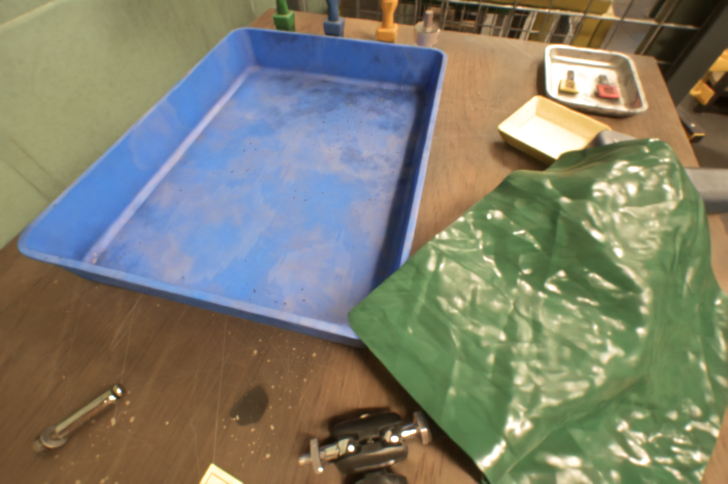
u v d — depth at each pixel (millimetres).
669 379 207
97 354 232
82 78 320
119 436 203
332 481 190
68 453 199
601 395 169
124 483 190
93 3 314
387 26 458
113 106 356
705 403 210
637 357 174
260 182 327
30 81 282
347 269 269
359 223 297
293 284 262
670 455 191
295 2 592
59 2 288
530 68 450
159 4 379
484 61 462
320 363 228
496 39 499
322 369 226
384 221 298
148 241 287
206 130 375
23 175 294
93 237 278
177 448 200
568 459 189
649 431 194
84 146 336
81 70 317
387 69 410
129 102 372
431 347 178
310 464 186
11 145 281
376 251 279
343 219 300
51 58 292
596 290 192
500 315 184
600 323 185
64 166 323
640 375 178
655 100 405
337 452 187
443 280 196
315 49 413
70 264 217
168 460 196
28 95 282
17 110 278
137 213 305
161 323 245
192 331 241
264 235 290
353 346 227
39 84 288
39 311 251
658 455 190
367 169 337
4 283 265
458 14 2131
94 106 337
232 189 322
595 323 185
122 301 255
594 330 182
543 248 206
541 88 422
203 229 294
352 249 281
